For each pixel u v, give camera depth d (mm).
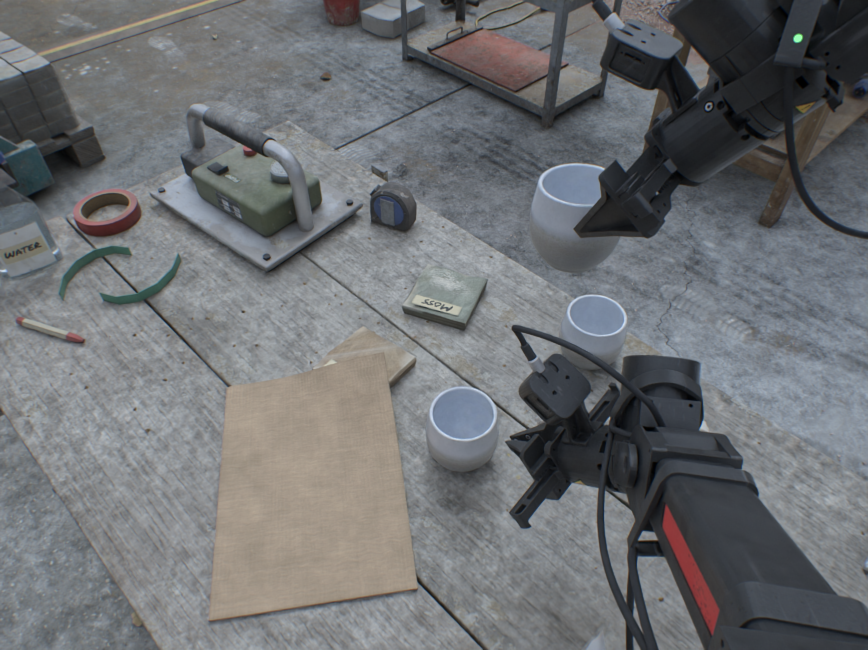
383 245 1062
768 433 818
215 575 691
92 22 3512
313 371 857
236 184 1041
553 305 970
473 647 647
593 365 853
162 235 1078
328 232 1084
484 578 694
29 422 827
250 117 2848
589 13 3607
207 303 971
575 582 691
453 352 907
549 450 596
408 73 3127
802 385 1859
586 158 2638
